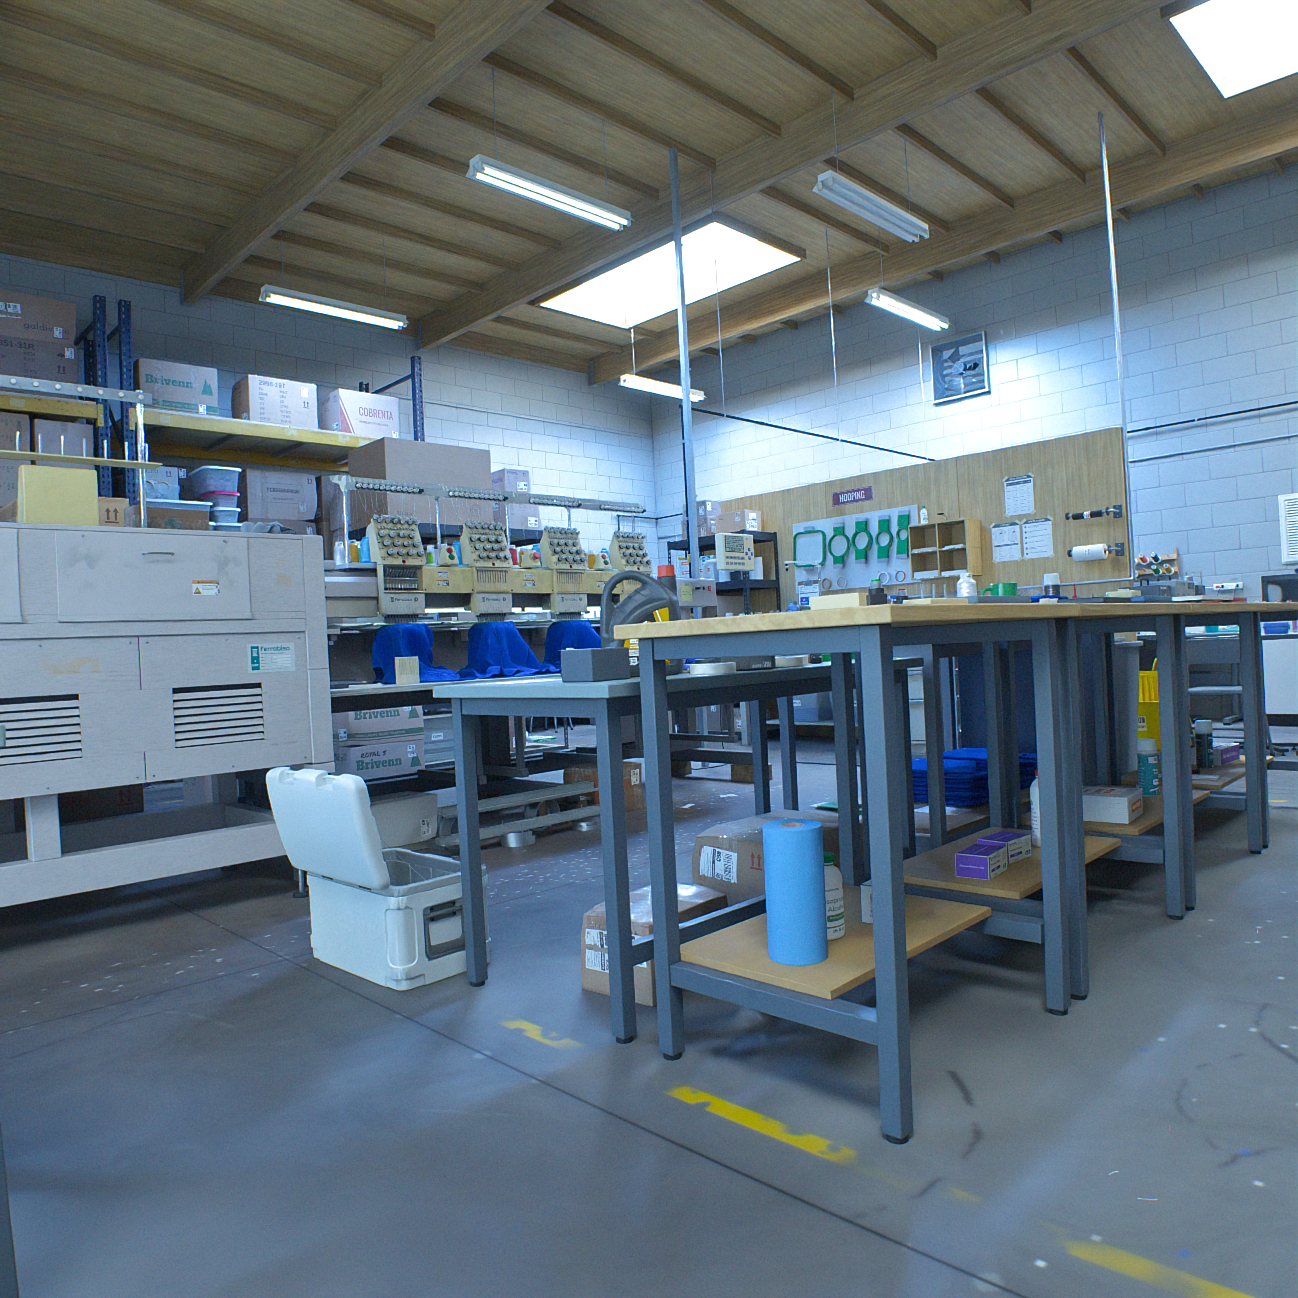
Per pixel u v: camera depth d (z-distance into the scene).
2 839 3.349
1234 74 6.132
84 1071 1.967
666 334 10.787
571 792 4.569
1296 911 2.620
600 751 2.028
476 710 2.363
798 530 8.248
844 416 10.405
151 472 7.291
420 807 4.396
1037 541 6.773
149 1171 1.556
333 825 2.415
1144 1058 1.793
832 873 1.968
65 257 7.631
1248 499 7.638
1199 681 7.820
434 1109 1.755
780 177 6.645
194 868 3.152
